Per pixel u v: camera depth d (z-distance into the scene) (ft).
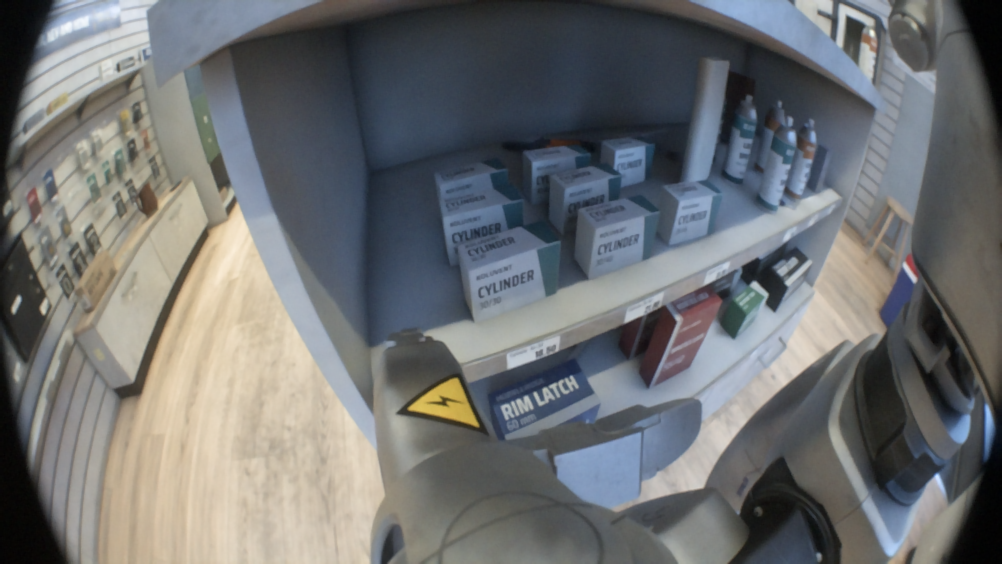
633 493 0.332
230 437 2.578
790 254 2.278
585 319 1.086
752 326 2.115
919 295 0.177
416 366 0.374
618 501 0.329
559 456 0.321
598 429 0.364
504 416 1.473
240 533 1.851
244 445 2.551
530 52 1.941
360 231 1.317
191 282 4.569
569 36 1.949
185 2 0.168
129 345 2.507
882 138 3.575
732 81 2.058
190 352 3.362
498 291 1.054
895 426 0.179
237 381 3.130
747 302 1.971
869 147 4.089
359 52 1.581
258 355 3.449
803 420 0.372
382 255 1.374
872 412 0.241
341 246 0.931
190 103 4.375
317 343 0.639
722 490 1.040
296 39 0.616
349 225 1.106
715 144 1.737
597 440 0.338
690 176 1.547
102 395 1.920
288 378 3.243
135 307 2.817
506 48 1.879
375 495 2.412
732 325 2.041
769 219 1.508
